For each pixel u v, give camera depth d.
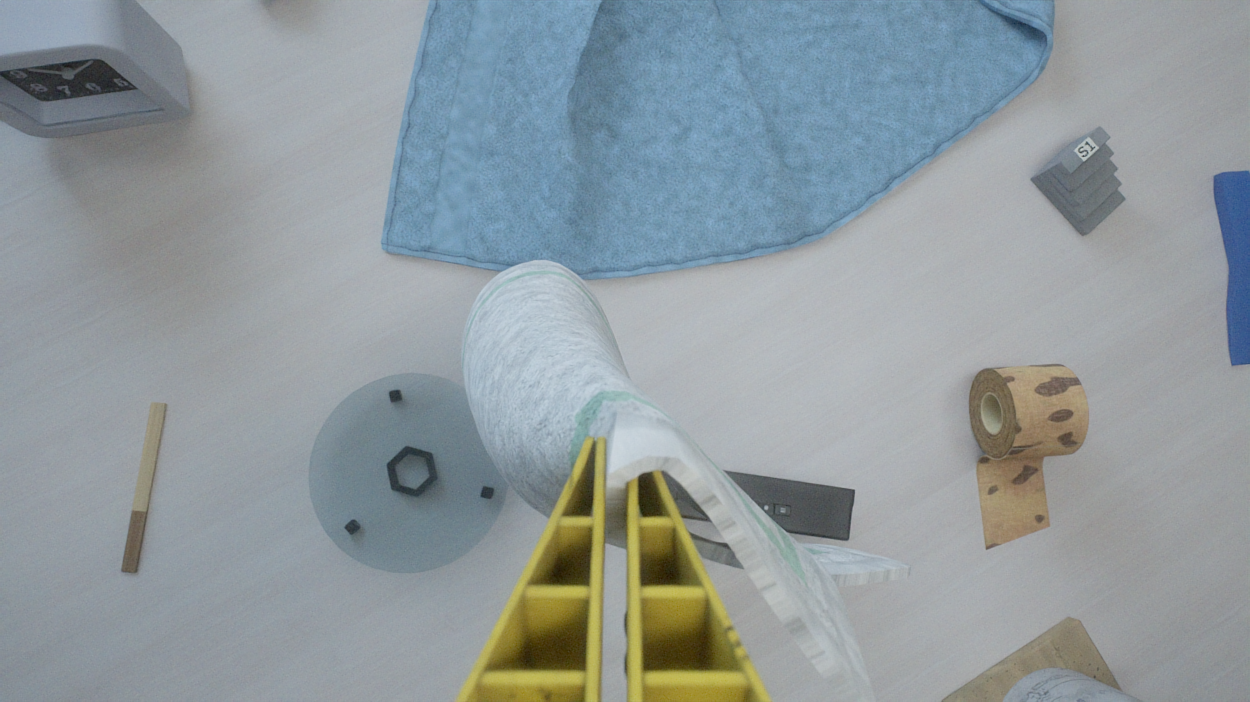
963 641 0.579
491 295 0.400
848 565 0.277
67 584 0.539
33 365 0.556
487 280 0.587
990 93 0.632
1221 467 0.611
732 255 0.599
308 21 0.602
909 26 0.634
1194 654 0.591
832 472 0.588
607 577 0.566
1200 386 0.618
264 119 0.590
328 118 0.594
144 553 0.546
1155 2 0.658
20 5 0.474
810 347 0.599
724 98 0.604
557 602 0.131
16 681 0.530
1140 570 0.596
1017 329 0.613
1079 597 0.590
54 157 0.575
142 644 0.538
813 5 0.630
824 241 0.610
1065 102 0.640
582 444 0.179
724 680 0.118
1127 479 0.604
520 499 0.569
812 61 0.624
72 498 0.547
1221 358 0.622
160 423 0.555
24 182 0.571
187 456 0.556
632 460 0.152
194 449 0.557
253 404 0.563
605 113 0.606
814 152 0.614
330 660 0.546
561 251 0.588
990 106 0.630
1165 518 0.602
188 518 0.551
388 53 0.604
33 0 0.475
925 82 0.629
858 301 0.606
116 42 0.485
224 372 0.565
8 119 0.539
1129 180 0.635
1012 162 0.630
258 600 0.547
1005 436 0.553
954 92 0.629
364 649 0.548
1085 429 0.544
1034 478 0.598
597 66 0.610
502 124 0.599
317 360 0.571
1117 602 0.591
